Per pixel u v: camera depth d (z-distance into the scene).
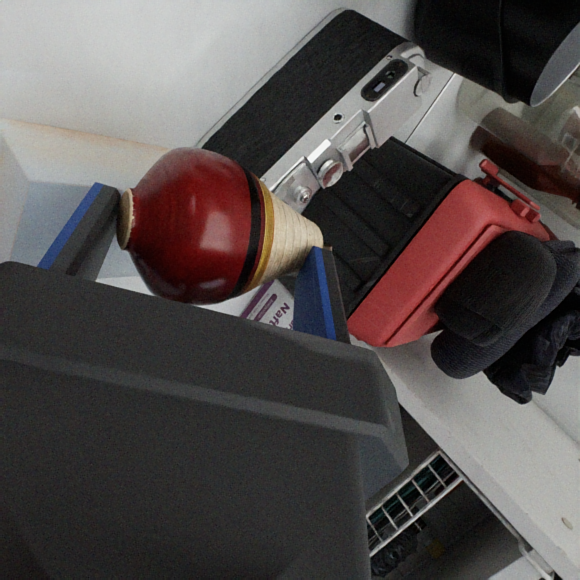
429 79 0.245
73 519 0.073
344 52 0.251
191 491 0.083
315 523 0.086
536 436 0.500
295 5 0.246
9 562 0.066
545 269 0.297
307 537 0.084
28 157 0.179
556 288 0.346
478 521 0.590
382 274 0.335
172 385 0.094
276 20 0.246
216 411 0.096
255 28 0.242
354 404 0.106
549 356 0.382
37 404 0.084
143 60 0.216
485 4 0.257
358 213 0.351
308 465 0.094
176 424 0.091
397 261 0.325
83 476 0.078
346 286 0.356
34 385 0.087
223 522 0.081
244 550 0.079
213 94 0.255
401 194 0.325
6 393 0.084
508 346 0.388
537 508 0.380
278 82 0.261
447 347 0.398
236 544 0.079
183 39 0.221
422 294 0.323
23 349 0.088
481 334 0.317
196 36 0.224
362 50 0.247
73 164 0.193
